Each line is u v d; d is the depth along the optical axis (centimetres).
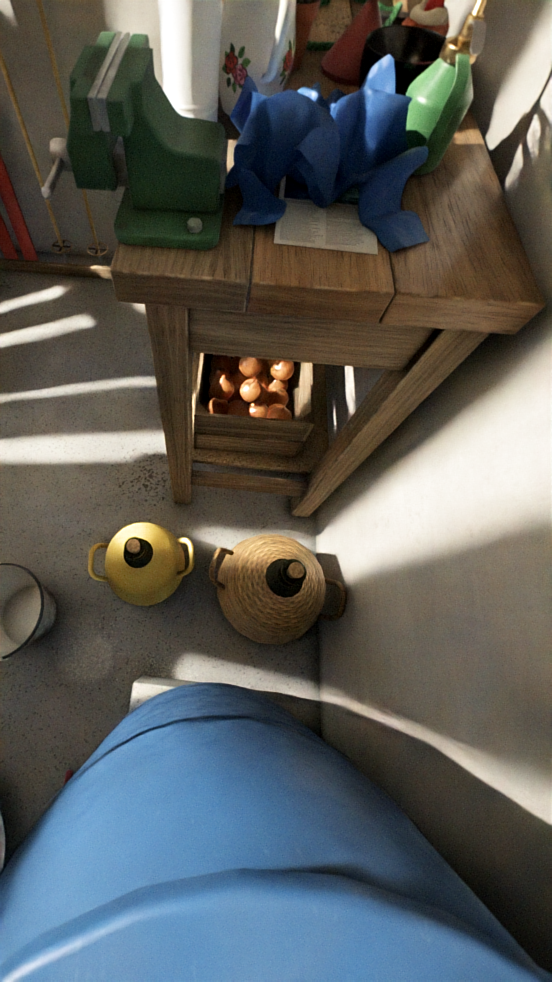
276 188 48.1
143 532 92.5
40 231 162.8
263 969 13.7
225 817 21.6
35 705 98.2
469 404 52.3
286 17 42.0
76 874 20.2
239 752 30.4
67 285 162.8
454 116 43.6
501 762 41.1
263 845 19.3
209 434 96.9
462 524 51.2
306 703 98.4
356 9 71.7
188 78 46.7
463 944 14.0
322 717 95.8
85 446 130.0
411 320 43.3
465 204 46.6
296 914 14.3
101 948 14.0
